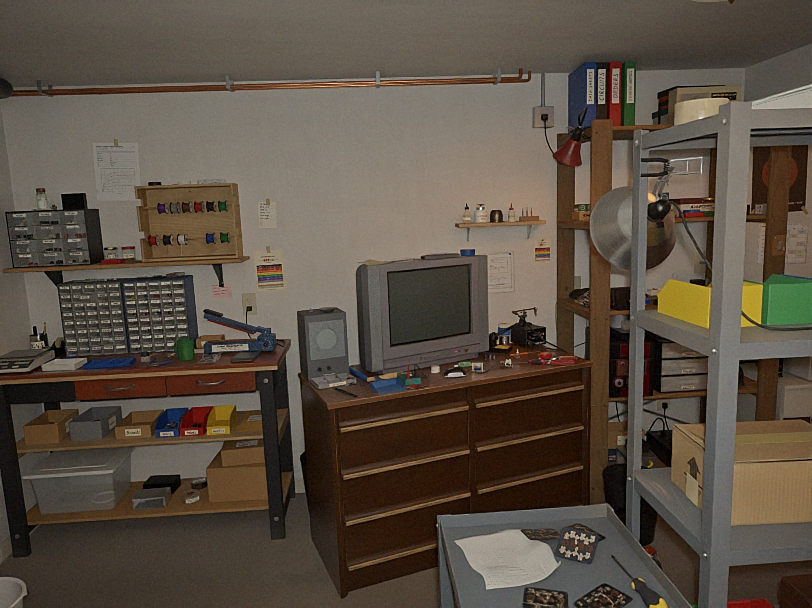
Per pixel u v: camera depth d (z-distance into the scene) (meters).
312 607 2.316
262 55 2.466
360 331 2.601
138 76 2.745
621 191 1.435
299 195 3.032
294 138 2.988
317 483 2.561
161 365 2.665
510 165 3.077
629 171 3.121
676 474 1.316
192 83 2.918
